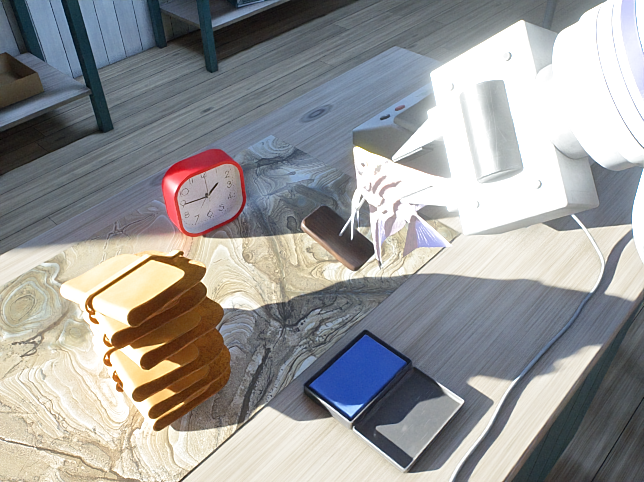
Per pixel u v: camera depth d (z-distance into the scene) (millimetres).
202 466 624
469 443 638
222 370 668
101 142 2763
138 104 3015
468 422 657
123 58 3398
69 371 713
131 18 3324
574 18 3719
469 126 408
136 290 610
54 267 843
